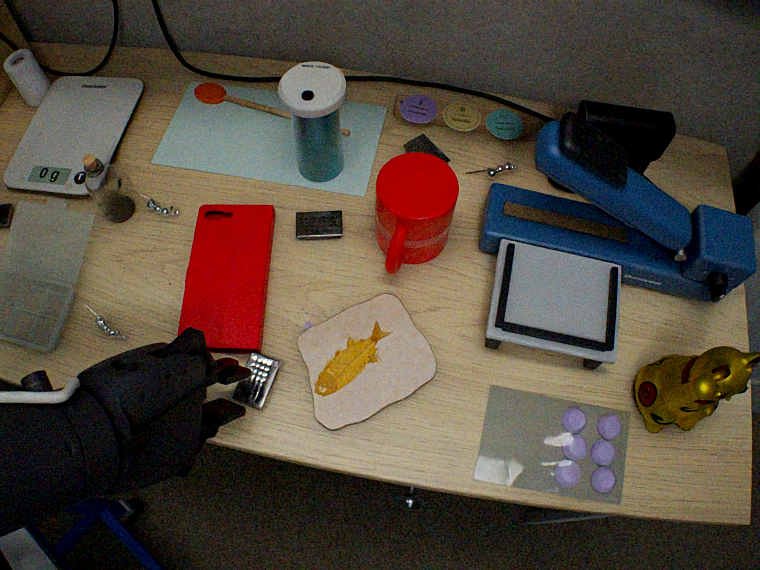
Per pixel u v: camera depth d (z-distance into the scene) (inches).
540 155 19.05
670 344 23.03
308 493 48.55
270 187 25.79
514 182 26.33
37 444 10.94
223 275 22.98
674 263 22.78
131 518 45.54
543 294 21.89
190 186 25.72
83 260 23.90
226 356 22.28
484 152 27.03
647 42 24.45
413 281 23.96
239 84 28.56
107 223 24.75
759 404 49.45
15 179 24.91
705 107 27.04
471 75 29.03
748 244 21.11
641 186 20.23
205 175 26.00
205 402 21.43
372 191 25.84
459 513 48.16
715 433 21.33
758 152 28.78
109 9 28.36
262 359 21.82
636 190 19.99
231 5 27.28
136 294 23.29
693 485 20.40
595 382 22.25
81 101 27.11
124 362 15.11
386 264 22.09
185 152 26.49
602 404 21.85
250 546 46.26
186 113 27.57
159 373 15.03
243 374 19.45
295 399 21.64
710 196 26.53
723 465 20.74
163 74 28.87
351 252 24.46
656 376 20.52
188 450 16.77
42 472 10.80
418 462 20.75
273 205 25.37
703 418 20.35
